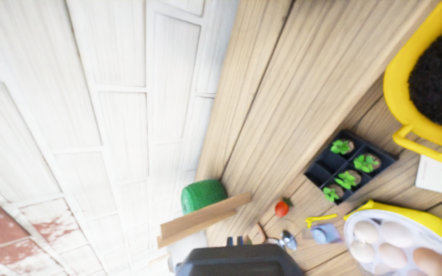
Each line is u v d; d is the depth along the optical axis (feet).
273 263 0.417
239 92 0.708
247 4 0.617
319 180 1.780
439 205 1.101
